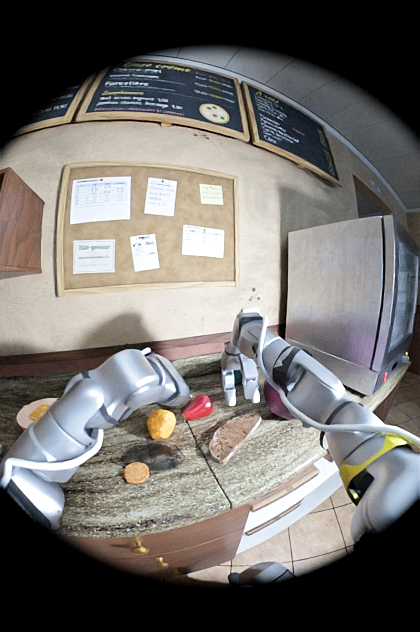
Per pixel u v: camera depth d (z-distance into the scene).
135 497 0.233
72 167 0.395
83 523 0.149
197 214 0.603
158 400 0.230
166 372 0.247
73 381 0.154
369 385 0.460
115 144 0.446
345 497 0.705
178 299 0.648
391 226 0.355
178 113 0.448
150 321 0.622
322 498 0.683
